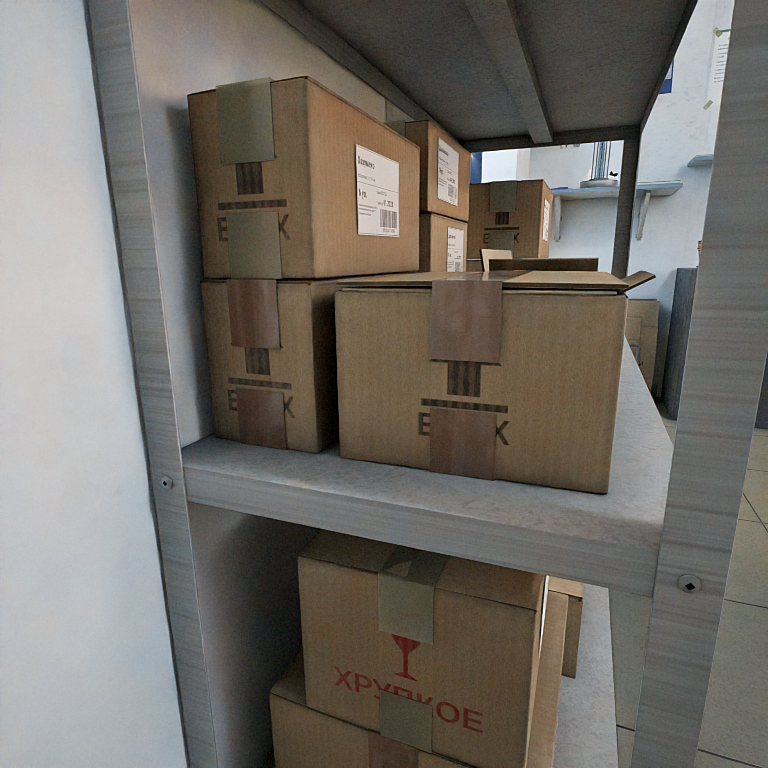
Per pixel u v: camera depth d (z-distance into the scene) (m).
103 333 0.361
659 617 0.282
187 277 0.433
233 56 0.464
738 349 0.238
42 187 0.313
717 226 0.230
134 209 0.351
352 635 0.440
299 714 0.490
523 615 0.374
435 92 0.844
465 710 0.413
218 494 0.387
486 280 0.333
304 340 0.394
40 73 0.307
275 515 0.371
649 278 0.559
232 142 0.382
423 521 0.326
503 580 0.404
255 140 0.375
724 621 0.994
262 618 0.585
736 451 0.249
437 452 0.373
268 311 0.399
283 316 0.396
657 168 2.354
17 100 0.296
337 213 0.408
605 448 0.331
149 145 0.386
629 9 0.566
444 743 0.430
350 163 0.422
